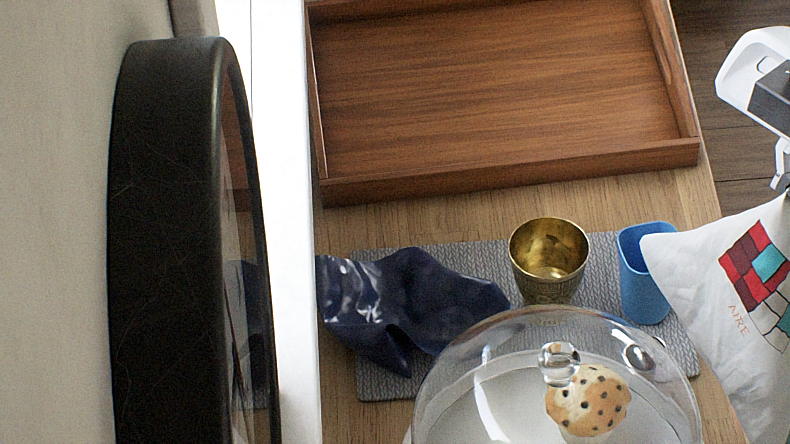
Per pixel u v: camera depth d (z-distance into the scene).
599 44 2.055
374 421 1.730
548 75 2.025
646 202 1.902
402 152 1.955
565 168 1.909
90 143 0.613
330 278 1.787
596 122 1.972
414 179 1.894
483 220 1.895
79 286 0.569
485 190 1.922
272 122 1.427
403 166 1.941
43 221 0.517
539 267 1.813
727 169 3.066
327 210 1.914
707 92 3.191
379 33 2.083
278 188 1.380
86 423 0.563
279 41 1.490
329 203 1.908
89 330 0.582
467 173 1.897
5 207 0.466
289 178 1.386
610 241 1.861
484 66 2.039
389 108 2.001
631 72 2.022
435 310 1.787
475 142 1.960
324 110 2.003
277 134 1.418
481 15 2.096
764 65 1.463
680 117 1.944
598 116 1.978
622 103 1.990
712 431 1.705
